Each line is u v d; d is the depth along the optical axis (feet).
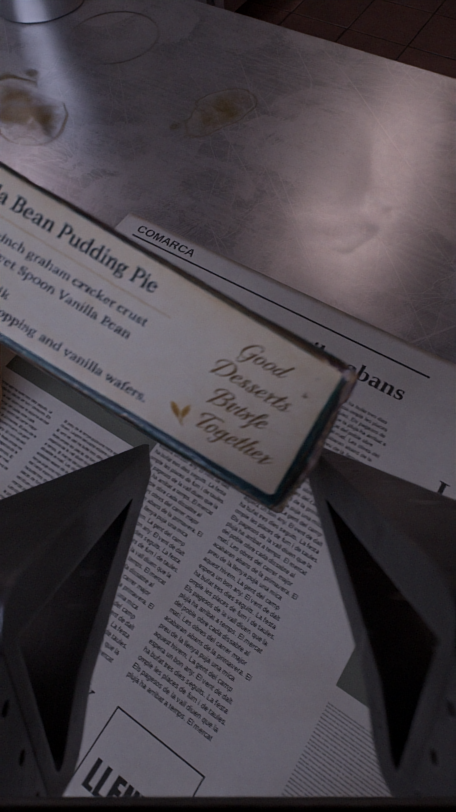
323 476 0.426
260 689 0.877
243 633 0.917
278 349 0.360
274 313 1.226
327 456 0.427
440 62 6.381
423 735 0.262
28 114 1.610
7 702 0.233
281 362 0.360
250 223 1.363
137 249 0.361
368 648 0.337
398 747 0.310
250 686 0.879
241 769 0.827
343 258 1.295
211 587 0.954
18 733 0.245
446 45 6.532
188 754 0.840
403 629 0.343
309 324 1.208
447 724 0.234
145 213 1.397
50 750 0.309
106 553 0.385
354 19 6.889
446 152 1.450
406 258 1.285
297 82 1.624
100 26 1.819
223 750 0.840
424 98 1.561
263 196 1.405
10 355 1.207
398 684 0.320
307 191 1.406
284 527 0.998
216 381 0.357
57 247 0.359
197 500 1.030
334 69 1.646
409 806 0.191
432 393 1.112
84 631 0.341
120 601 0.951
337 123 1.527
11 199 0.360
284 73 1.648
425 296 1.231
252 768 0.827
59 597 0.359
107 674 0.898
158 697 0.878
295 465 0.356
